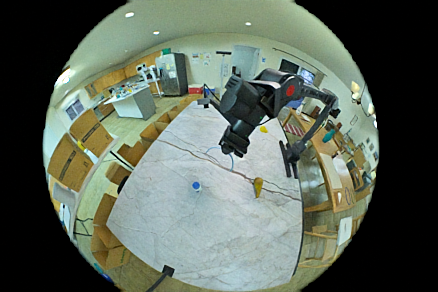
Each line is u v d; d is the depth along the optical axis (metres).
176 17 0.651
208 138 0.759
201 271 0.205
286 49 1.372
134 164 1.017
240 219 0.387
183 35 1.767
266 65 2.115
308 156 1.486
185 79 3.162
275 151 0.677
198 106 1.151
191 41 2.030
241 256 0.256
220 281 0.161
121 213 0.342
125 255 0.364
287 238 0.271
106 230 0.390
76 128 0.279
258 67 2.279
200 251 0.282
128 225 0.308
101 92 2.335
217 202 0.450
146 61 2.553
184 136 0.774
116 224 0.285
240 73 5.736
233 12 0.546
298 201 0.402
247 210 0.415
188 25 1.101
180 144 0.715
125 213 0.349
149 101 2.153
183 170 0.572
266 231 0.327
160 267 0.190
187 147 0.696
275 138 0.780
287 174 0.526
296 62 1.535
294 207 0.383
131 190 0.452
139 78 3.586
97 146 0.553
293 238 0.259
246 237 0.322
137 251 0.220
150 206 0.409
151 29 0.841
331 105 0.156
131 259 0.395
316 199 0.874
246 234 0.332
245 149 0.208
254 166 0.592
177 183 0.514
